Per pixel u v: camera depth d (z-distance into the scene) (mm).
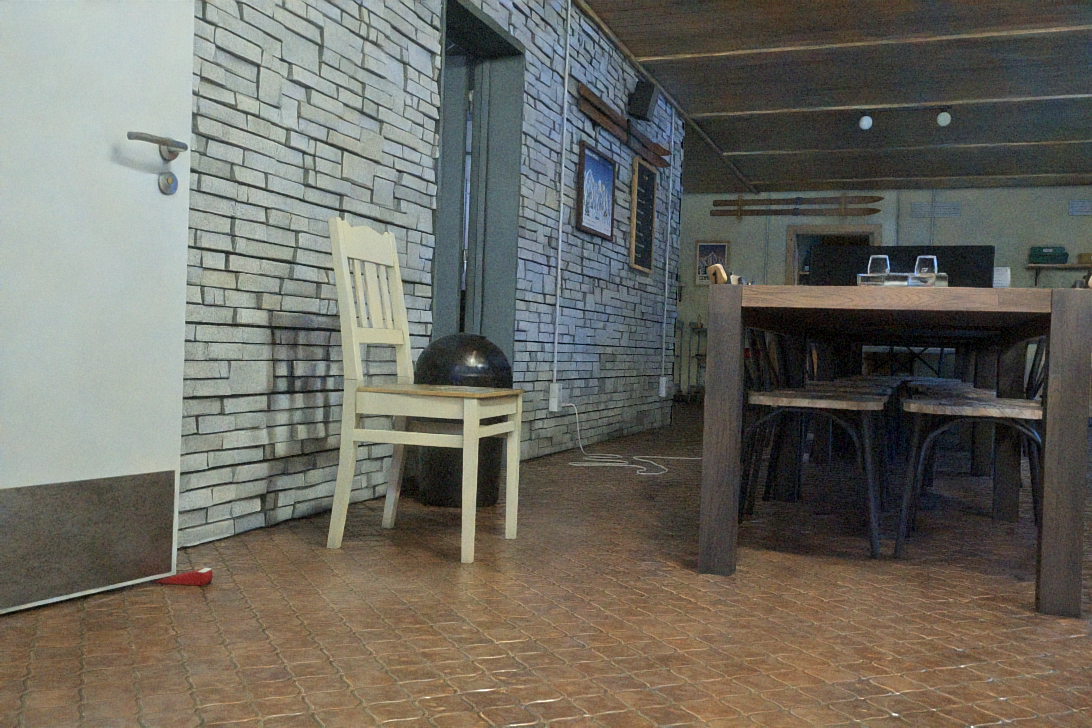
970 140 8767
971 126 8251
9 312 2028
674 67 6846
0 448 2023
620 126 6497
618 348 6687
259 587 2354
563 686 1743
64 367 2137
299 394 3230
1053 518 2396
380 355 3703
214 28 2793
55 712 1550
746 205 11846
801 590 2533
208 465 2844
